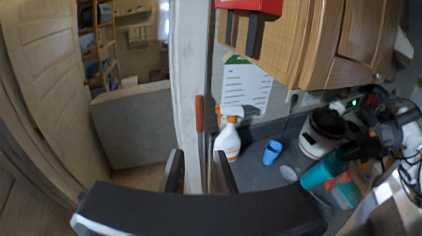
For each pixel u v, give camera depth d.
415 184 0.144
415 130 0.139
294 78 0.197
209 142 0.666
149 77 2.754
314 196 0.482
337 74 0.204
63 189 0.493
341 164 0.323
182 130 0.556
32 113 0.333
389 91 1.049
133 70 2.539
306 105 0.801
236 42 0.328
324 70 0.182
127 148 1.338
